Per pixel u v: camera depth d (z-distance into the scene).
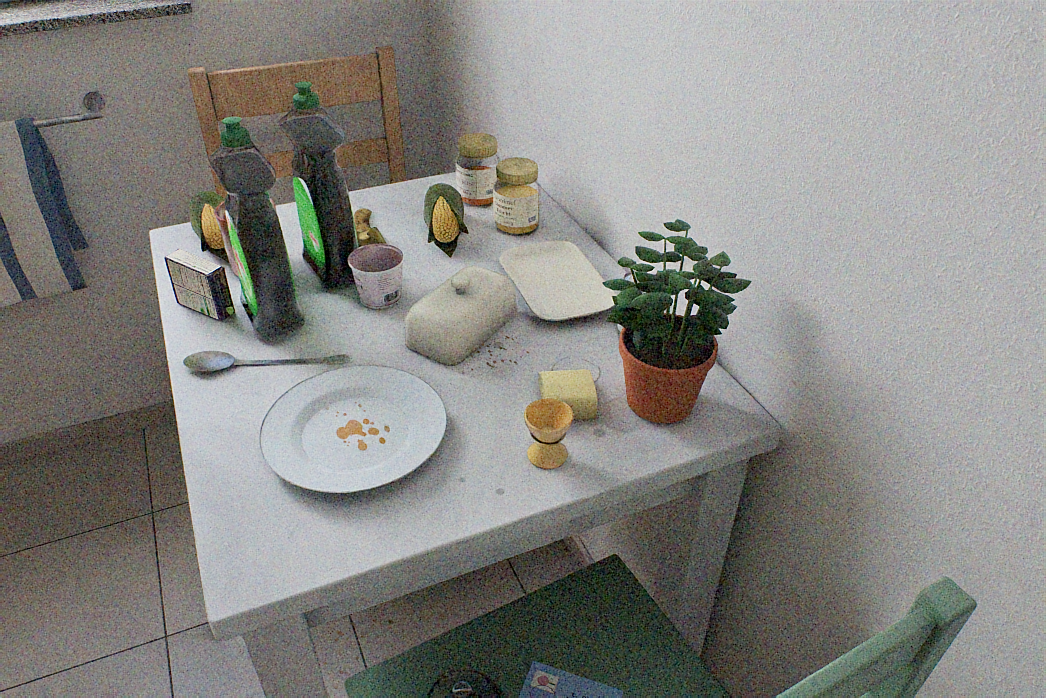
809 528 0.912
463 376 0.969
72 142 1.555
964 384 0.663
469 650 1.002
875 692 0.657
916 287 0.685
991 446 0.653
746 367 0.950
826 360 0.816
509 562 1.661
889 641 0.559
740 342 0.948
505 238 1.228
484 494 0.821
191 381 0.960
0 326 1.698
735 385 0.956
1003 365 0.624
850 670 0.542
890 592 0.811
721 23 0.835
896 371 0.731
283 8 1.575
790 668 1.022
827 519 0.878
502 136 1.488
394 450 0.862
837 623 0.906
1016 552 0.655
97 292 1.744
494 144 1.261
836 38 0.698
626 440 0.883
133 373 1.890
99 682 1.445
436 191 1.215
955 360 0.666
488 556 0.875
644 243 1.100
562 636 1.018
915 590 0.777
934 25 0.605
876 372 0.754
